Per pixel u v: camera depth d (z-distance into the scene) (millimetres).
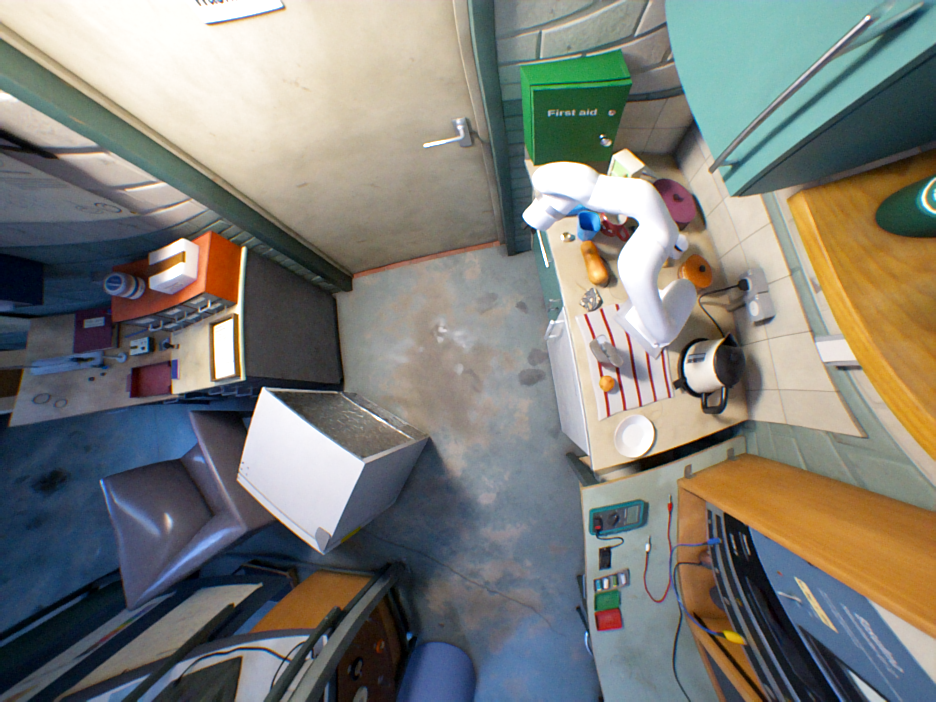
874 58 328
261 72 614
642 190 531
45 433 2357
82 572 2137
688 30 499
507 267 1964
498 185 1266
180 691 1010
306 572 1900
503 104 799
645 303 633
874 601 407
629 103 768
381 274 2059
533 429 1843
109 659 1300
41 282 1033
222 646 1068
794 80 372
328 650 952
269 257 1413
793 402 693
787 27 383
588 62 617
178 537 1372
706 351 794
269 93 656
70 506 2232
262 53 585
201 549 1268
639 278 590
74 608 1846
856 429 595
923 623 382
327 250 1695
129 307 994
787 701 618
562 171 642
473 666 1672
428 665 1539
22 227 902
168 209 847
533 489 1802
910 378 400
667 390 948
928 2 312
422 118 916
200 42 573
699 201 962
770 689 649
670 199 933
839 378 602
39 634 1737
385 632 1393
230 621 1240
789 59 378
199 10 541
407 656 1570
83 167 718
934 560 460
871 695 489
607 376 953
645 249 575
